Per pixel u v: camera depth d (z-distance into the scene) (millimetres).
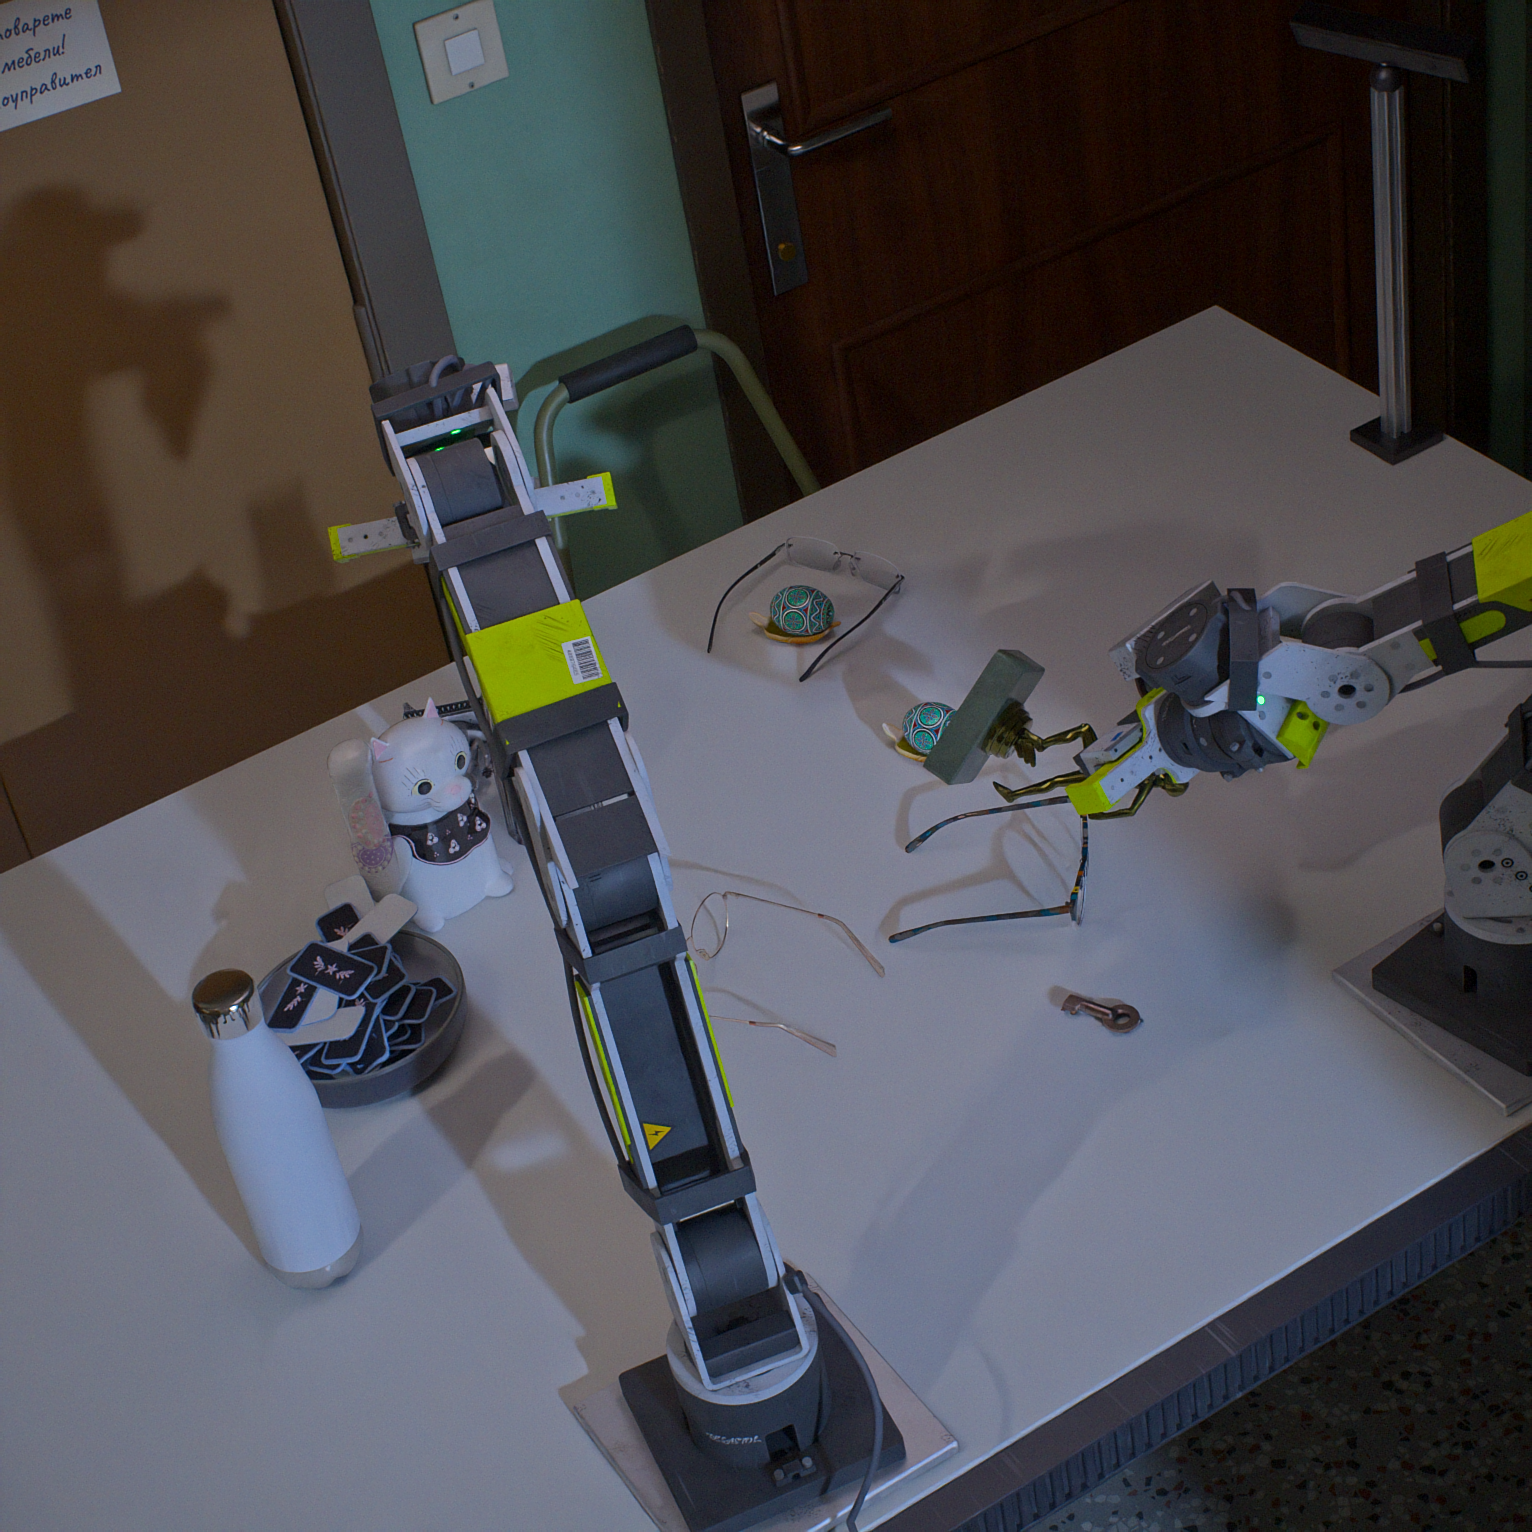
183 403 2735
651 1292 1977
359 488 2878
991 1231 1974
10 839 2861
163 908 2385
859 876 2285
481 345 2847
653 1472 1844
